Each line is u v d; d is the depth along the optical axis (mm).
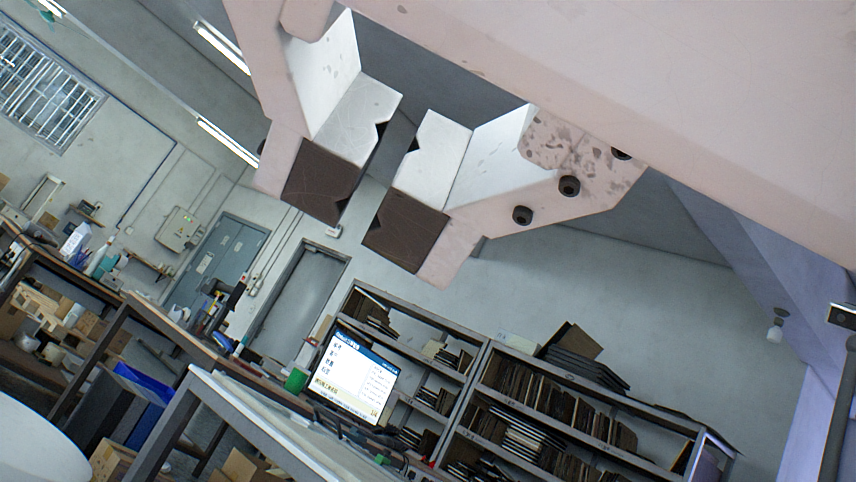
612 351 5855
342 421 3001
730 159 69
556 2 67
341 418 3017
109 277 4318
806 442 4898
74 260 4198
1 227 4593
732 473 4720
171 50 8339
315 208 107
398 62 5769
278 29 90
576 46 68
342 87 108
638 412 5045
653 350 5658
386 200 101
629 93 69
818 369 4900
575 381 5041
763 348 5166
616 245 6485
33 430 1164
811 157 66
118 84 9989
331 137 102
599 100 70
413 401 5717
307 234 9242
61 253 4655
